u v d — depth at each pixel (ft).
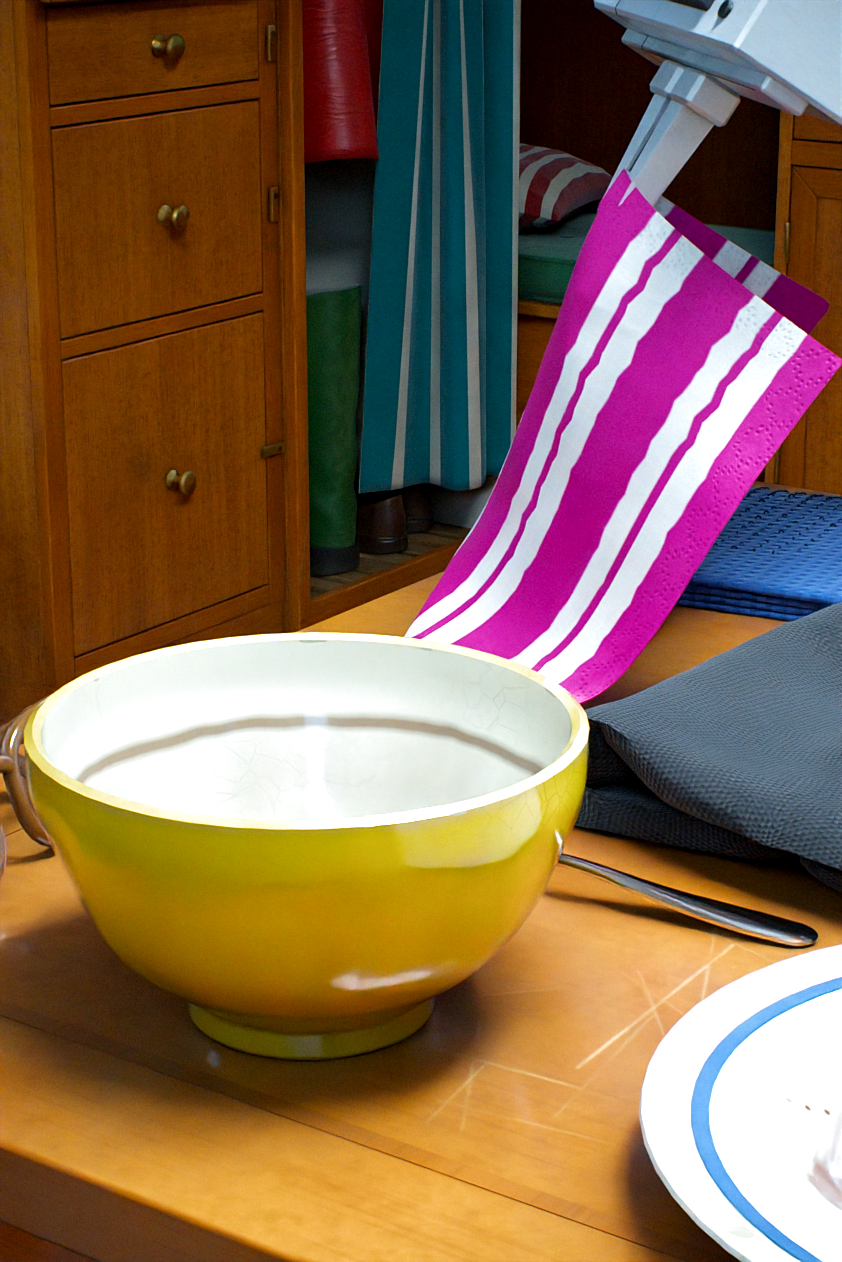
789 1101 1.814
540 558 2.824
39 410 8.824
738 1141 1.746
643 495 2.716
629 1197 1.778
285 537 10.097
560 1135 1.861
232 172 9.421
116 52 8.789
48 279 8.712
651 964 2.138
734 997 1.941
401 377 10.745
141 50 8.892
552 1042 2.002
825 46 2.510
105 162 8.843
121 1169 1.814
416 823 1.796
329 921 1.816
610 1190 1.787
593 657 2.760
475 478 10.927
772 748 2.407
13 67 8.486
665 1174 1.687
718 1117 1.775
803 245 10.407
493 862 1.847
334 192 11.442
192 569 9.647
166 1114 1.891
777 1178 1.703
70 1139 1.855
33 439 8.880
